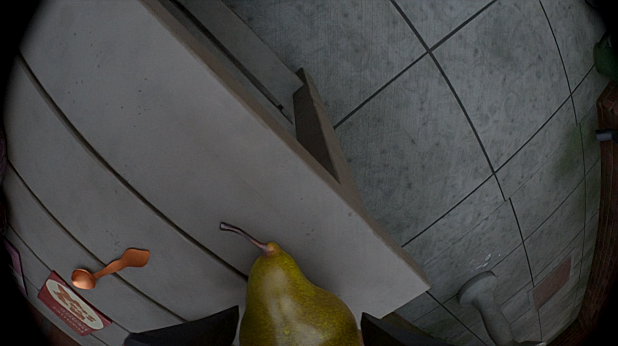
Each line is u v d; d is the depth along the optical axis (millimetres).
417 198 1118
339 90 899
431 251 1271
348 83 891
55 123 128
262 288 157
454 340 1828
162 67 127
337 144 414
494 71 902
